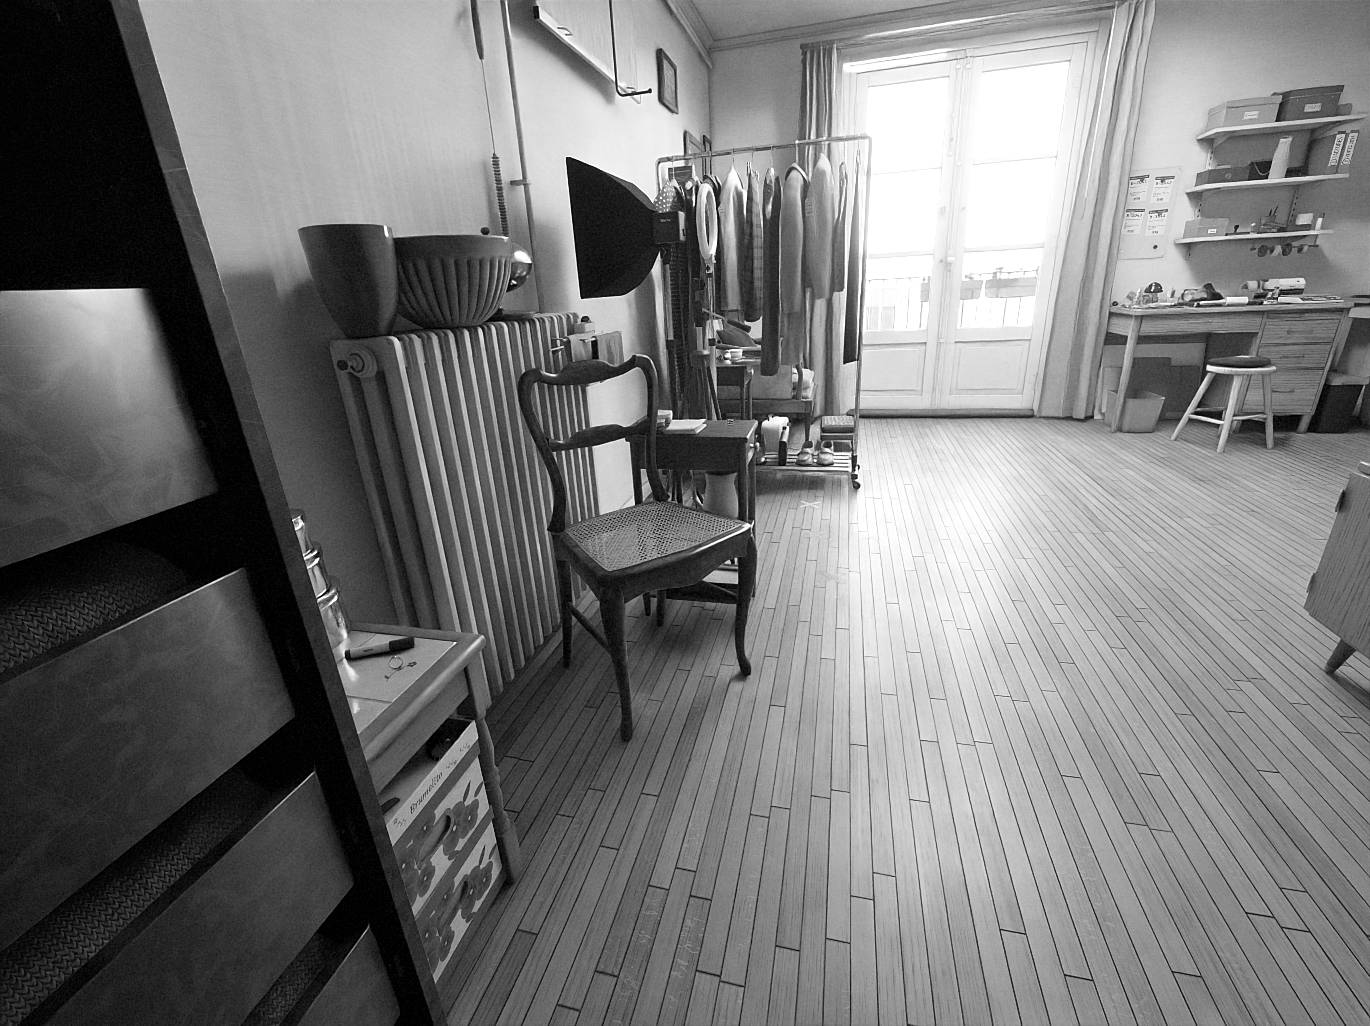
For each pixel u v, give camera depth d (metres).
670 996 0.935
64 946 0.367
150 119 0.359
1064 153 3.851
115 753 0.364
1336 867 1.062
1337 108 3.326
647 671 1.741
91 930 0.378
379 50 1.287
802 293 2.856
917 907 1.044
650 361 1.658
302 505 1.152
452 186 1.546
